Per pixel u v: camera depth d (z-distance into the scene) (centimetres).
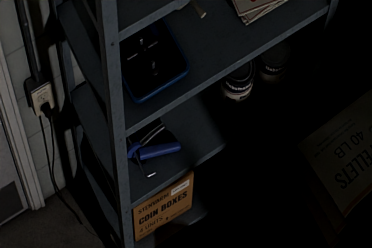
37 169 258.1
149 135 226.9
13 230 270.5
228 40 199.8
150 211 245.9
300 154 288.4
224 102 235.6
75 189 278.5
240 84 224.6
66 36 198.8
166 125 231.8
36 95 218.0
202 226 274.4
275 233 274.3
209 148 229.1
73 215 274.1
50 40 212.7
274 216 277.1
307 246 272.6
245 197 279.9
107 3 145.7
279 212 277.9
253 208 278.2
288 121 294.2
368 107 256.3
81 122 231.2
